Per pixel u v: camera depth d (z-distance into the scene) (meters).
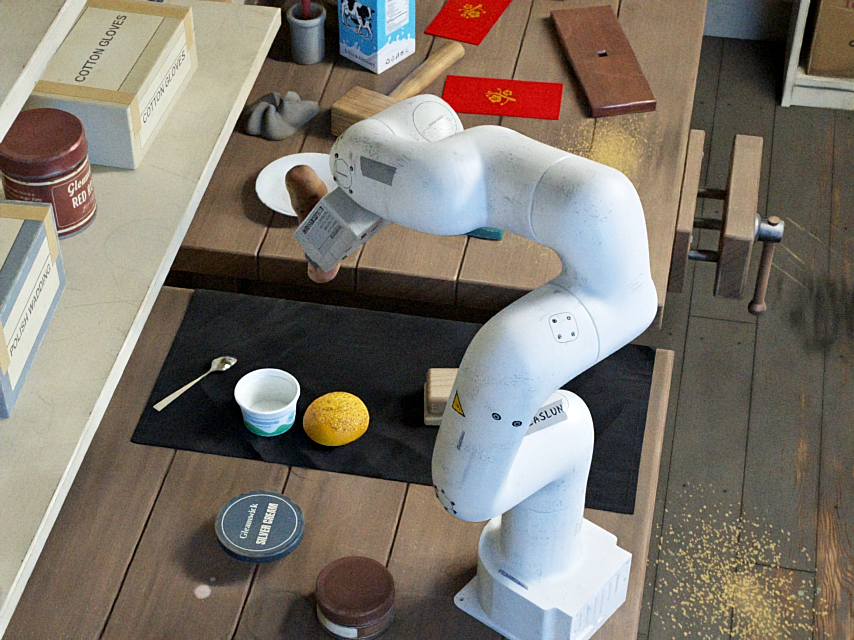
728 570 2.960
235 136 2.403
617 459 1.916
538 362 1.368
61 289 1.479
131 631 1.768
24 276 1.379
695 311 3.431
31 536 1.290
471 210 1.433
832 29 3.761
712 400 3.253
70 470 1.344
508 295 2.172
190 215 1.575
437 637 1.751
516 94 2.451
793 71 3.842
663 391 1.992
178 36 1.653
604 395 1.988
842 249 3.552
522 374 1.370
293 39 2.499
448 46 2.497
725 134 3.844
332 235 1.613
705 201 3.677
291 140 2.393
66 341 1.442
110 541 1.855
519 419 1.405
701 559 2.979
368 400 1.994
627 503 1.869
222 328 2.089
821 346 3.348
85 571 1.826
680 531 3.025
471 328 2.073
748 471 3.122
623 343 1.425
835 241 3.571
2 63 1.146
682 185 2.298
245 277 2.252
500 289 2.168
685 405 3.245
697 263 3.535
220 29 1.772
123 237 1.537
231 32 1.768
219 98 1.685
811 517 3.039
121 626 1.773
